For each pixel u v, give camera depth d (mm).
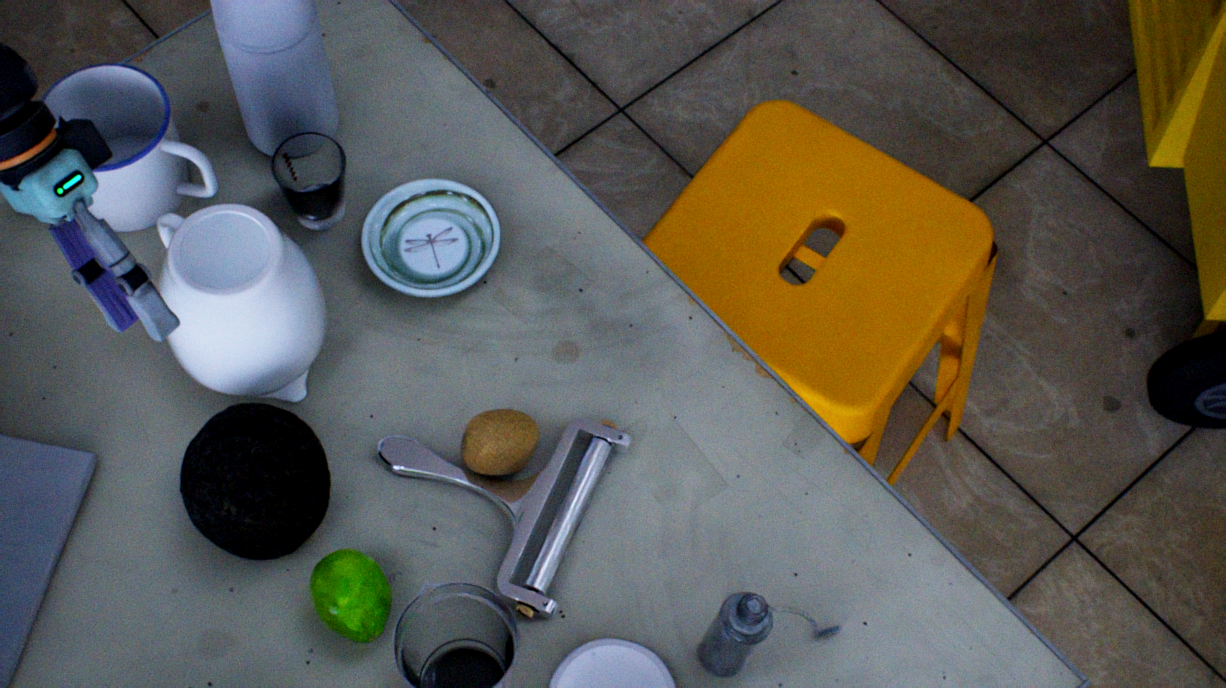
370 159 1161
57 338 1082
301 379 1059
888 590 1020
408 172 1157
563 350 1093
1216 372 1771
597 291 1116
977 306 1602
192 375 1023
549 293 1114
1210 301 1731
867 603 1015
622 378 1085
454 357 1087
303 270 992
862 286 1468
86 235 878
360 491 1038
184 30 1210
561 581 1014
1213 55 1753
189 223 965
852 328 1446
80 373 1070
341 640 990
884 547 1034
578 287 1117
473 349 1091
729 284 1463
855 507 1046
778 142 1541
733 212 1500
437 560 1018
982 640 1007
